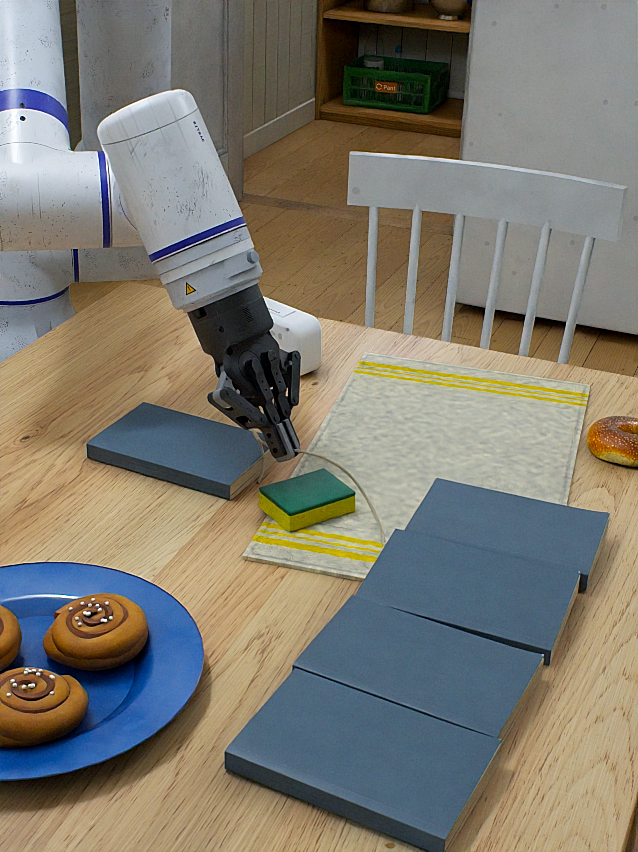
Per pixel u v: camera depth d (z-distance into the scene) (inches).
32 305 77.62
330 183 190.28
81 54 70.18
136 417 56.04
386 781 36.52
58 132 52.59
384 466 54.21
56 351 63.87
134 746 37.37
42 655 42.11
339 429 57.08
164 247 47.51
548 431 57.58
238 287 48.04
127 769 37.77
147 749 38.55
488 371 63.08
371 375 62.22
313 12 214.24
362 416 58.29
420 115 218.91
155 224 47.36
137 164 46.87
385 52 232.91
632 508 52.13
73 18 148.58
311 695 39.73
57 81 53.99
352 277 155.92
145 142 46.60
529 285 140.91
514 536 48.11
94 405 58.74
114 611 42.04
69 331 66.13
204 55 161.73
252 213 176.51
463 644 42.32
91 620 41.44
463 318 145.52
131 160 46.92
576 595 46.00
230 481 51.43
